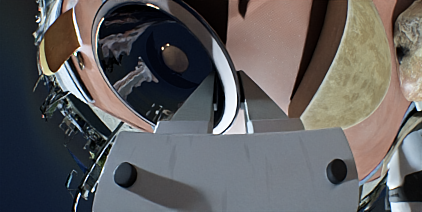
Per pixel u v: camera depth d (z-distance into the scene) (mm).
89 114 3878
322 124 77
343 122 69
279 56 88
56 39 85
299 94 90
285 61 89
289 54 84
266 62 95
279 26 73
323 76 58
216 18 85
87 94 296
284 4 62
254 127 52
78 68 233
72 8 95
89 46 155
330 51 51
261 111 60
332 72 52
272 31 77
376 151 91
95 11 103
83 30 132
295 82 96
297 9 61
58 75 318
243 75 86
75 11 104
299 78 93
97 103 324
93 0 90
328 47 53
